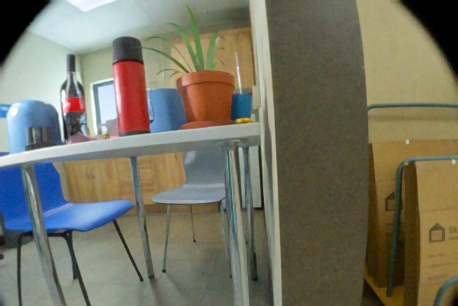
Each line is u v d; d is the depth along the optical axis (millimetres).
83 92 641
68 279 1280
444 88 912
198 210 2677
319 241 330
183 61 2611
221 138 428
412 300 655
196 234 1952
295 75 298
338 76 290
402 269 854
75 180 2801
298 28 287
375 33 929
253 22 1123
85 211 1105
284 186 325
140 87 495
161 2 2218
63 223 898
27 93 2235
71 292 1137
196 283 1192
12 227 798
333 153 307
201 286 1160
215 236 1867
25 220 913
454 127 934
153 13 2402
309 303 349
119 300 1067
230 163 483
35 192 600
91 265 1468
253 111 2886
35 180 603
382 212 879
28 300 1037
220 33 2483
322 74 293
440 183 627
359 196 311
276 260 494
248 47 2478
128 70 474
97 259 1563
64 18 2129
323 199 320
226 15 2602
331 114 299
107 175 2714
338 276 335
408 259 705
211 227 2108
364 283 1035
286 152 317
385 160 881
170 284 1197
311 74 295
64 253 1692
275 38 294
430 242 627
